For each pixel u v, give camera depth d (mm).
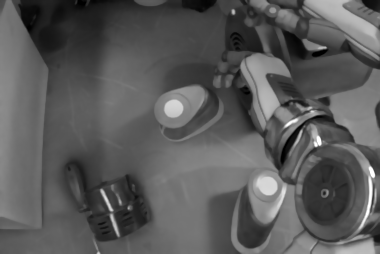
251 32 394
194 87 457
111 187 387
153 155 493
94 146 496
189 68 556
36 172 452
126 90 536
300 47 372
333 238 177
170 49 571
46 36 580
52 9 608
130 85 540
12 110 387
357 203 167
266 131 256
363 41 222
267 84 280
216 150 499
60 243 434
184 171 485
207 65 560
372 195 161
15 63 403
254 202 397
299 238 209
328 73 410
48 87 535
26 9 574
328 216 183
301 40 345
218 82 363
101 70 550
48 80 541
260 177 415
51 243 433
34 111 468
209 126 507
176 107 448
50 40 576
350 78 429
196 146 501
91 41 575
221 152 498
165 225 452
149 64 557
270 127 248
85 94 531
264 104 270
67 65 554
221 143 504
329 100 538
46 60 557
